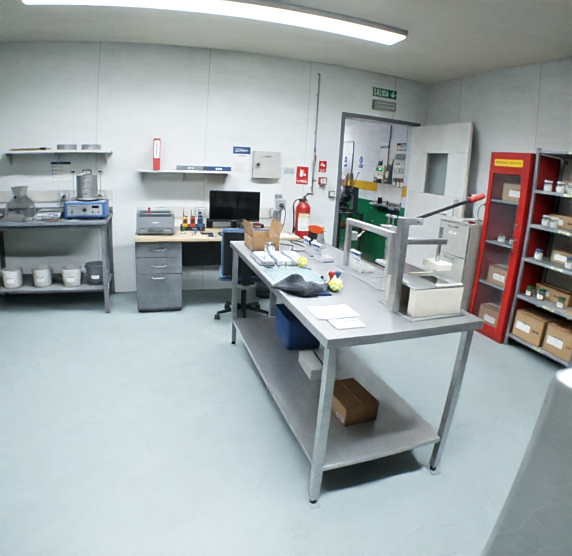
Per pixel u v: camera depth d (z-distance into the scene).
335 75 4.406
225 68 4.012
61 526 1.318
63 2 2.372
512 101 3.581
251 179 4.411
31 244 3.812
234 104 4.143
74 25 3.010
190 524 1.441
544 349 2.970
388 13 2.686
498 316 3.494
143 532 1.367
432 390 2.601
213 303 4.099
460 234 3.661
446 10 2.475
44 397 2.182
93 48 3.536
